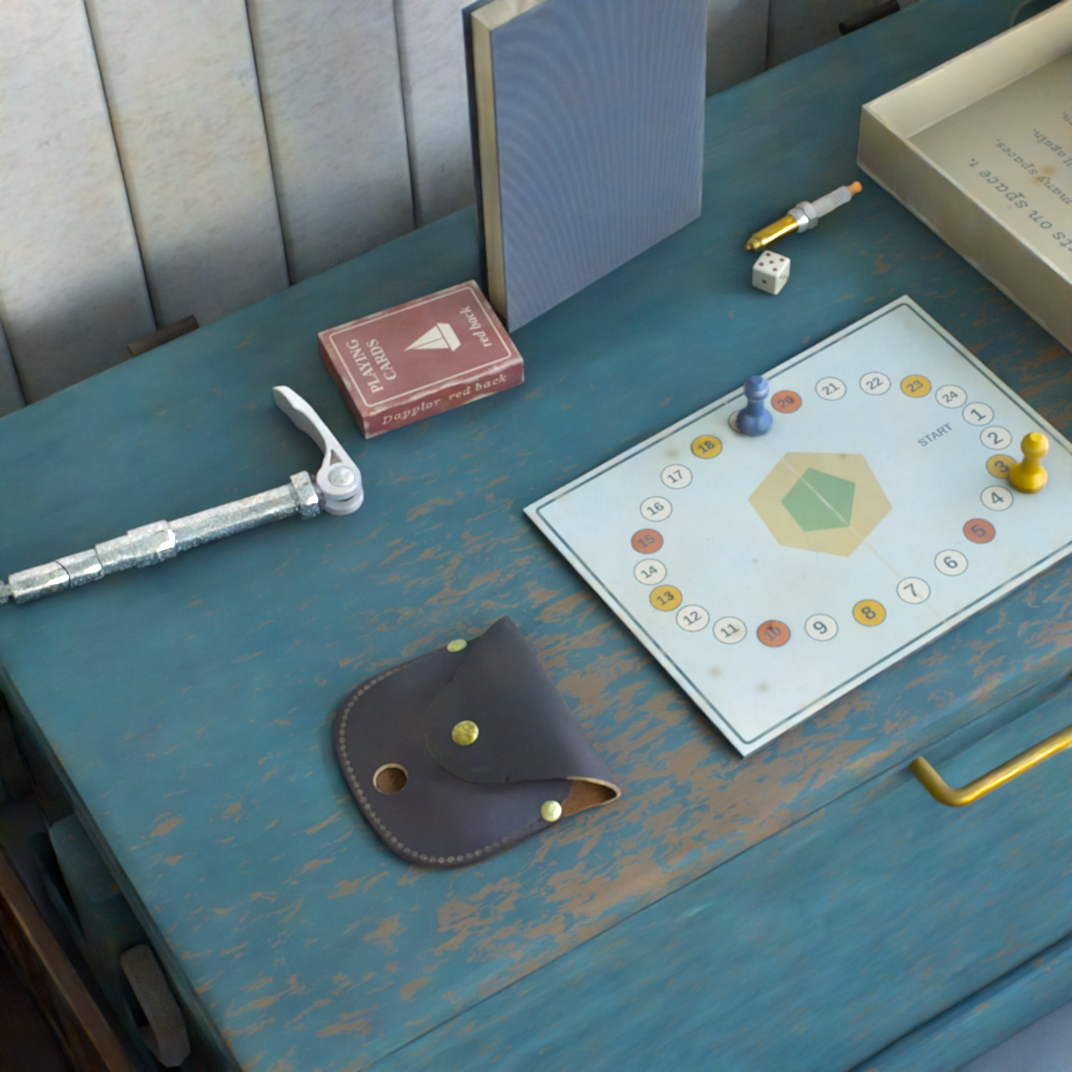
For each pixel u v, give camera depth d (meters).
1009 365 1.302
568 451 1.274
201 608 1.218
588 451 1.274
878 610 1.200
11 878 1.300
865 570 1.215
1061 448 1.260
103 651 1.203
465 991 1.085
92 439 1.289
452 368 1.286
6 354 1.402
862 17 1.478
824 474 1.254
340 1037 1.070
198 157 1.380
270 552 1.238
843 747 1.155
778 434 1.272
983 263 1.337
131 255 1.403
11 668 1.199
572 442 1.278
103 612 1.218
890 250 1.358
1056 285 1.288
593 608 1.210
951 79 1.396
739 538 1.230
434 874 1.119
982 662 1.183
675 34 1.257
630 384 1.302
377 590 1.221
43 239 1.358
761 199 1.386
